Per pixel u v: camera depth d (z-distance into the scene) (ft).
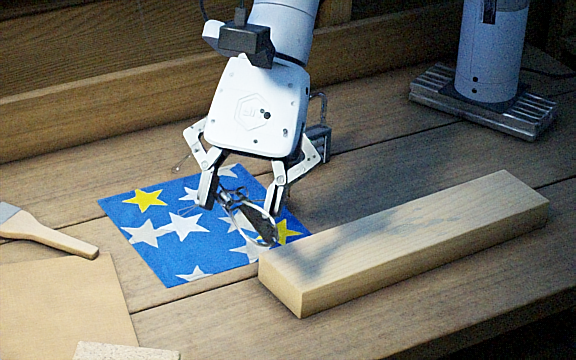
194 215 5.239
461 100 5.981
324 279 4.693
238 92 4.478
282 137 4.416
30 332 4.527
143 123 5.810
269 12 4.474
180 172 5.527
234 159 5.639
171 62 5.767
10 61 5.500
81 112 5.606
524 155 5.780
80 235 5.084
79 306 4.673
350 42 6.217
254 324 4.649
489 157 5.750
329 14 6.164
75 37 5.614
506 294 4.867
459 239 4.995
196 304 4.735
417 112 6.083
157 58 5.896
